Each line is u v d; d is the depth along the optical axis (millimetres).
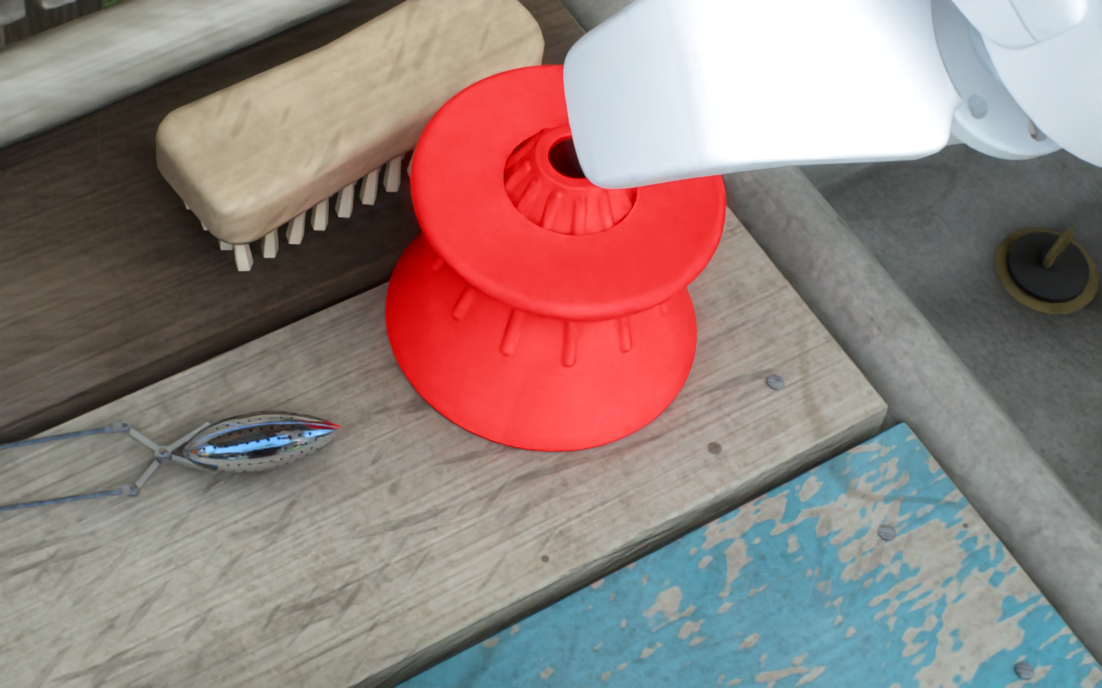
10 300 795
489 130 763
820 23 510
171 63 844
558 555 765
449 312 778
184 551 747
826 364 828
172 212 828
